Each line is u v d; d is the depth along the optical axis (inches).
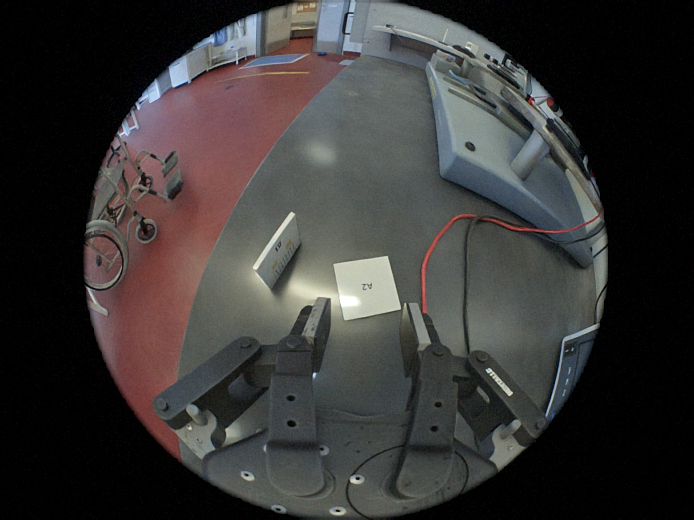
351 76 11.80
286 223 5.00
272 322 5.66
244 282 5.97
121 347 25.03
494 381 2.22
